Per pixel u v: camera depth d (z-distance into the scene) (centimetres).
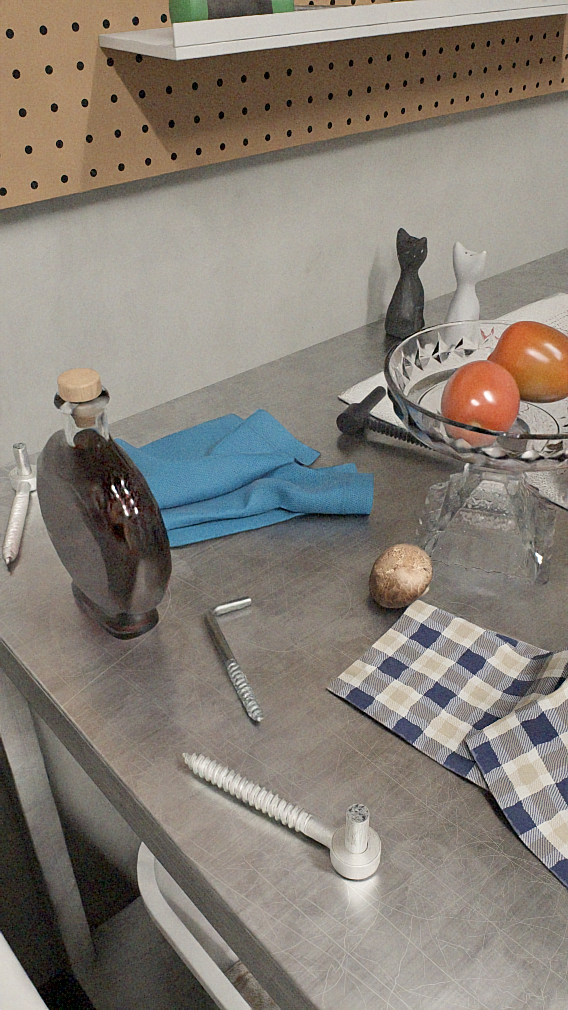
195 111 69.7
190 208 76.4
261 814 46.2
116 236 72.7
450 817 45.9
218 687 53.6
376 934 40.7
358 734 50.6
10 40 57.8
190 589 61.3
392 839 44.9
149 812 46.3
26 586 61.6
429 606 58.3
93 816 106.3
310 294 91.3
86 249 71.3
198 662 55.4
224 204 78.7
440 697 52.2
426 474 73.3
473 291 89.4
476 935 40.6
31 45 58.8
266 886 42.8
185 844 44.7
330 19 62.6
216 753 49.5
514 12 75.3
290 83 74.7
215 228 79.2
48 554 64.6
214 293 82.5
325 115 78.8
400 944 40.3
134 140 67.2
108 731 50.8
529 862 43.7
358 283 95.5
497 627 57.9
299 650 56.3
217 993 79.3
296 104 76.1
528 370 58.7
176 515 66.2
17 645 56.7
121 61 63.7
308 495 67.2
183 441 77.4
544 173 109.9
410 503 69.8
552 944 40.2
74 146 64.2
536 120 103.9
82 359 75.9
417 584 57.4
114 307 75.7
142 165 68.7
